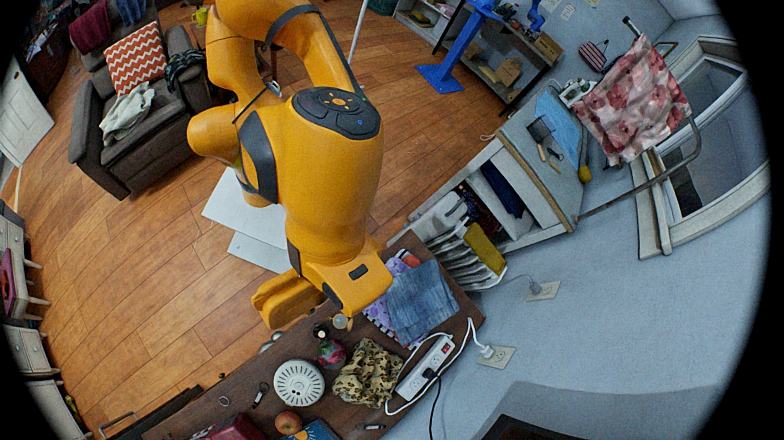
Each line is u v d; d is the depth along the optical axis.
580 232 0.629
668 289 0.186
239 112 0.404
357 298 0.208
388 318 0.555
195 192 1.118
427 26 2.531
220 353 0.857
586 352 0.287
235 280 1.031
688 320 0.102
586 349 0.293
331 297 0.218
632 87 0.292
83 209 0.743
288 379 0.438
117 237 0.831
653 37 0.709
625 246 0.385
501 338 0.561
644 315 0.213
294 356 0.498
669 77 0.183
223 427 0.302
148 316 0.770
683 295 0.141
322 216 0.172
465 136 1.954
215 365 0.821
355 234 0.212
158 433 0.239
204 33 0.859
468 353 0.614
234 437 0.286
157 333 0.758
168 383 0.665
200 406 0.350
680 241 0.200
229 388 0.406
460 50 1.837
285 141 0.152
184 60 0.713
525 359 0.418
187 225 1.039
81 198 0.751
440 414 0.443
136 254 0.859
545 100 0.967
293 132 0.142
